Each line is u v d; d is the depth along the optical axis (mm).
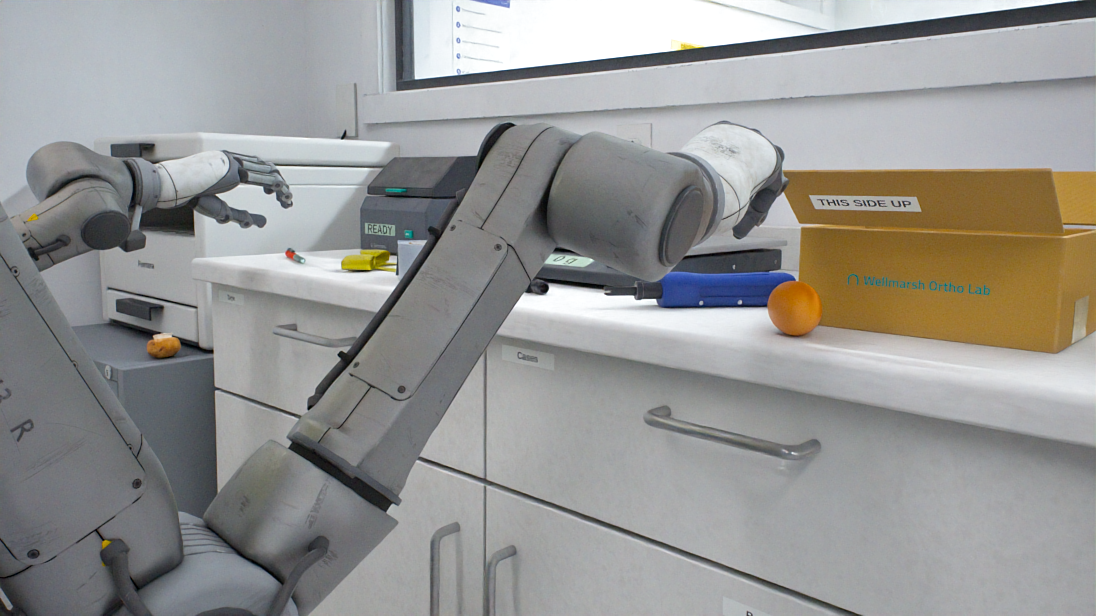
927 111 1136
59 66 1732
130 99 1828
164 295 1580
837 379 648
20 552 378
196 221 1474
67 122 1750
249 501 462
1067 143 1035
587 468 860
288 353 1228
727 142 655
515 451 928
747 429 733
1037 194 631
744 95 1297
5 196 1687
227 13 1956
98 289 1816
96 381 395
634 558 828
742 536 745
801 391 670
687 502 781
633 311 853
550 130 559
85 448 386
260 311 1271
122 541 400
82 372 387
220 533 467
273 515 453
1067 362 636
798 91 1239
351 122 1982
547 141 550
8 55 1672
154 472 415
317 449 478
